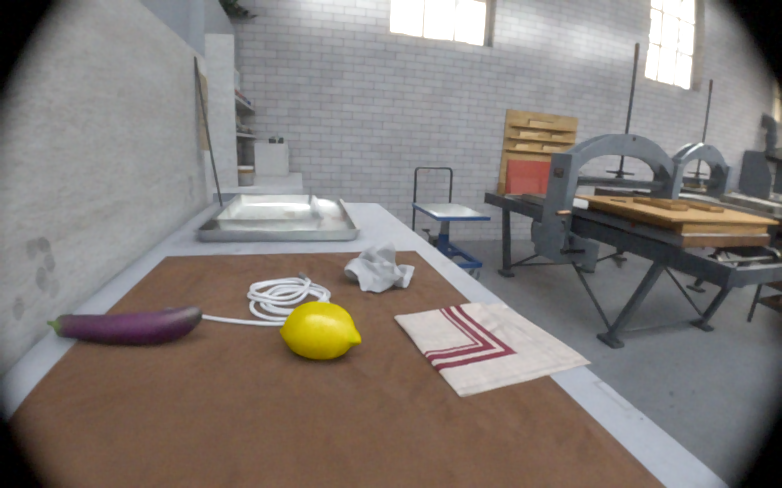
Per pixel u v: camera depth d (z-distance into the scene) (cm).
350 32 381.7
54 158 49.8
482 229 487.3
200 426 34.0
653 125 506.7
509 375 44.5
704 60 498.0
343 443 33.5
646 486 28.6
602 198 243.6
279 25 363.4
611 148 261.6
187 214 121.8
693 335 245.3
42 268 47.1
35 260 45.5
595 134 487.3
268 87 378.8
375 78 401.7
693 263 177.0
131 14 72.3
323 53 381.7
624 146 263.9
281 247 96.0
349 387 41.6
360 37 385.5
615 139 260.2
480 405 39.6
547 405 39.7
